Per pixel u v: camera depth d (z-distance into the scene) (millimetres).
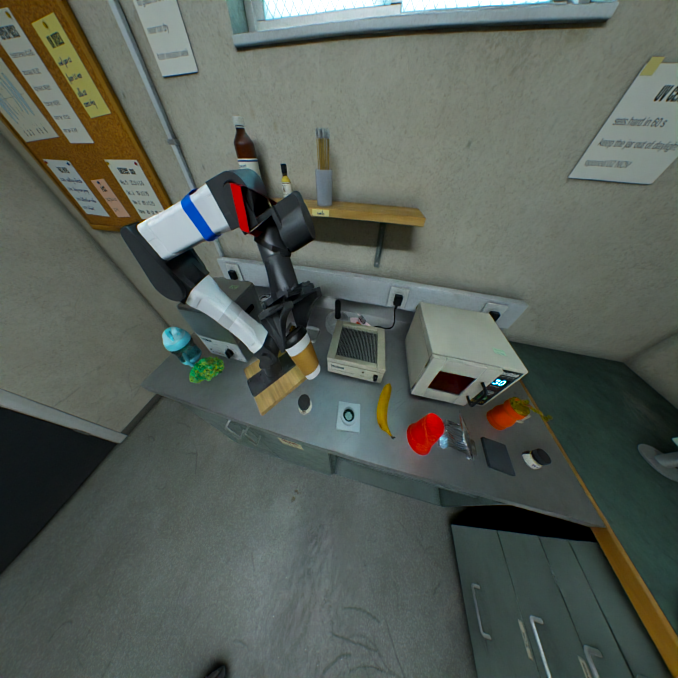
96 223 836
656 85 290
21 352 756
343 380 581
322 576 817
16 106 558
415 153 434
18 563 792
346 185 516
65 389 899
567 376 604
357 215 455
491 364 397
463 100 361
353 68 369
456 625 727
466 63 330
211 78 426
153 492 1002
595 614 350
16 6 404
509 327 685
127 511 940
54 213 797
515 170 408
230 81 423
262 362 472
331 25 333
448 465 421
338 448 445
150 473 1063
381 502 1011
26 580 761
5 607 709
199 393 534
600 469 413
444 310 535
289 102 426
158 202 680
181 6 361
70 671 625
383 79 369
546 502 372
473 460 420
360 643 697
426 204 498
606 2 256
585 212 421
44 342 816
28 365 778
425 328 484
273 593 778
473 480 400
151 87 451
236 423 643
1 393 719
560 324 623
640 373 608
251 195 226
